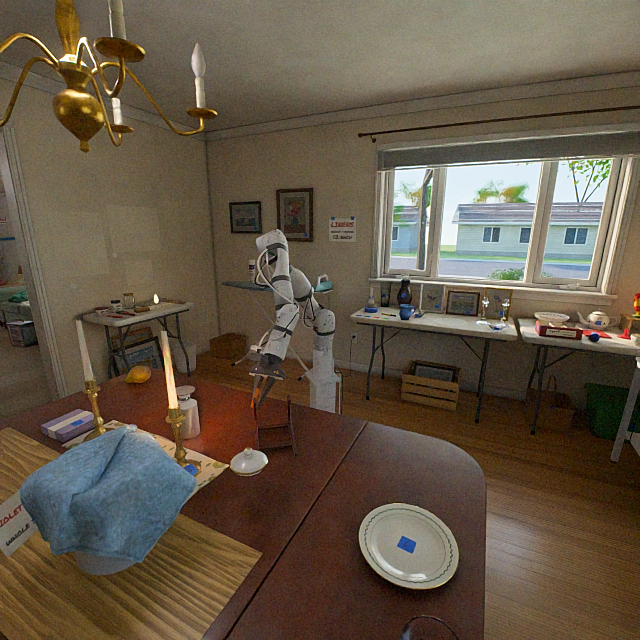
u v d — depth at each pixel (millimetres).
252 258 3757
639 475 1972
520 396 2894
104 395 1329
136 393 1350
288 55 2007
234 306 4035
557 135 2333
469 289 2864
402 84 2390
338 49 1937
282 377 1089
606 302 2473
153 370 1580
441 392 2724
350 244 3233
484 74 2209
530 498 1808
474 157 2578
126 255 2998
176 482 665
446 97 2563
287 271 1263
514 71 2155
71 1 685
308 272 3499
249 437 1067
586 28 1668
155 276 3298
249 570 638
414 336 3182
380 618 558
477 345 2958
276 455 981
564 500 1791
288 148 3264
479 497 825
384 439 1062
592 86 2208
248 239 3718
